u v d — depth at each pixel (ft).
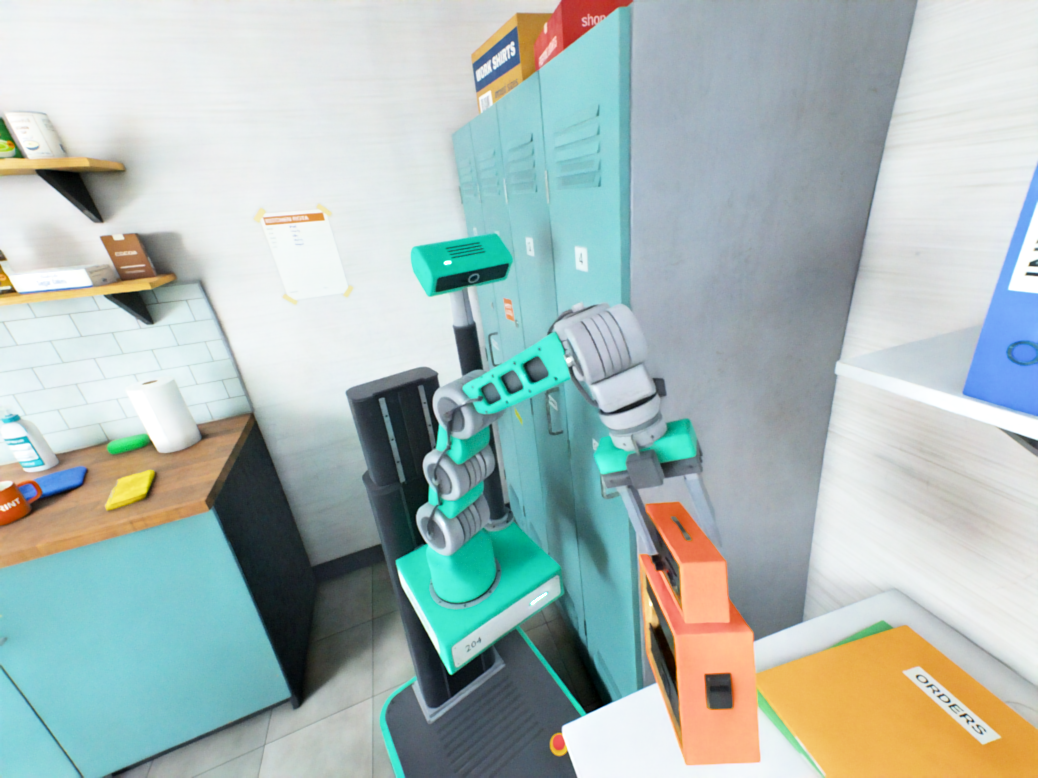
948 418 2.796
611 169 2.409
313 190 5.520
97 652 4.594
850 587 3.711
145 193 5.104
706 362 2.940
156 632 4.702
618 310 1.614
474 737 4.270
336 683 5.815
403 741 4.323
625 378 1.657
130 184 5.049
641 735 2.659
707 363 2.945
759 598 3.975
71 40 4.617
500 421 6.981
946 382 1.909
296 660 5.801
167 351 5.608
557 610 6.306
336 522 7.061
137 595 4.522
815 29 2.419
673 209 2.500
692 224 2.568
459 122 5.756
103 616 4.495
